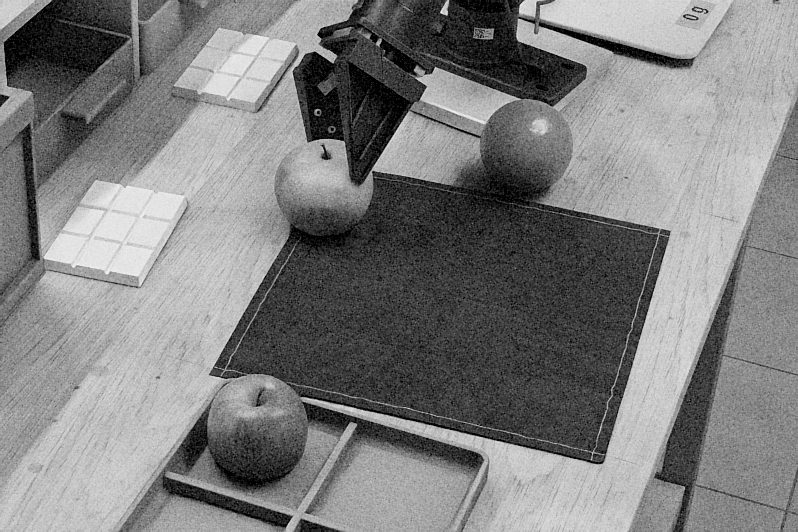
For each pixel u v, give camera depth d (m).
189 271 1.402
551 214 1.492
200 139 1.555
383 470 1.228
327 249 1.434
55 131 1.480
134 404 1.273
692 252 1.464
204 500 1.193
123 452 1.233
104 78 1.524
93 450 1.233
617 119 1.623
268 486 1.209
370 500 1.204
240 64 1.642
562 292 1.406
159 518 1.179
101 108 1.493
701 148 1.592
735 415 2.633
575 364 1.336
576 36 1.742
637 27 1.726
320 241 1.442
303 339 1.340
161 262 1.410
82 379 1.292
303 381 1.302
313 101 1.478
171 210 1.450
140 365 1.308
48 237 1.427
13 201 1.307
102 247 1.404
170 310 1.362
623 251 1.456
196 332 1.342
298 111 1.601
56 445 1.235
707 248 1.470
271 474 1.200
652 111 1.638
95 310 1.356
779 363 2.737
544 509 1.213
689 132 1.613
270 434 1.180
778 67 1.717
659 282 1.428
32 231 1.345
